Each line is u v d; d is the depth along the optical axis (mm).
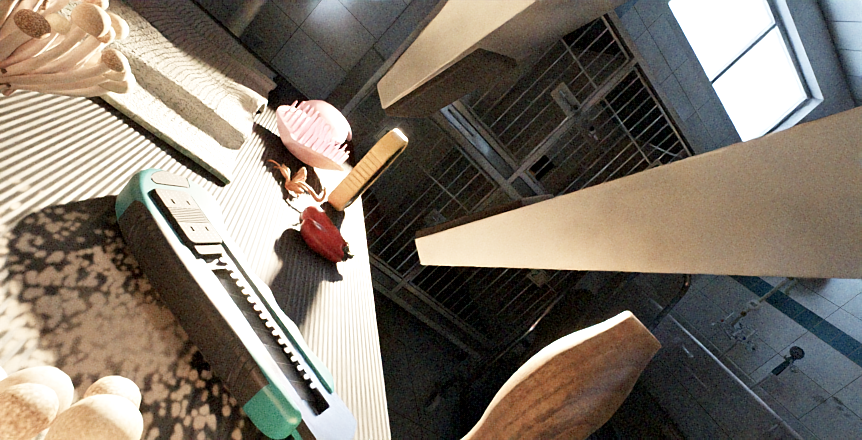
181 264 206
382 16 1897
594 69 1693
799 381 2289
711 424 1923
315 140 473
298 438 197
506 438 123
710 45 2361
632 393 2865
